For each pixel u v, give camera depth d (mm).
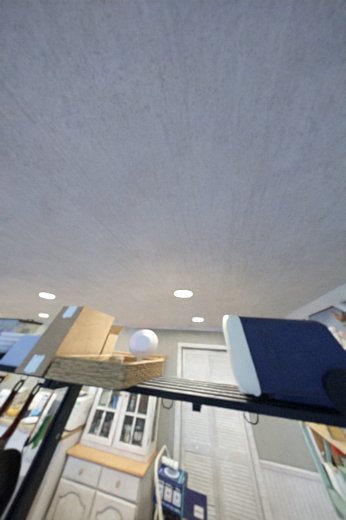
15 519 361
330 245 578
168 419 1827
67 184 432
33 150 361
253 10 196
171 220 524
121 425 1679
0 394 2039
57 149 355
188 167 369
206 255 696
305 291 975
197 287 1047
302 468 1394
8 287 1371
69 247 719
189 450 1663
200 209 475
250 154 336
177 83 255
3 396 2012
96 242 669
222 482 1475
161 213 500
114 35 219
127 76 252
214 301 1298
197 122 296
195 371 2223
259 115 281
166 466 1393
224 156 343
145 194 443
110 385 386
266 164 352
